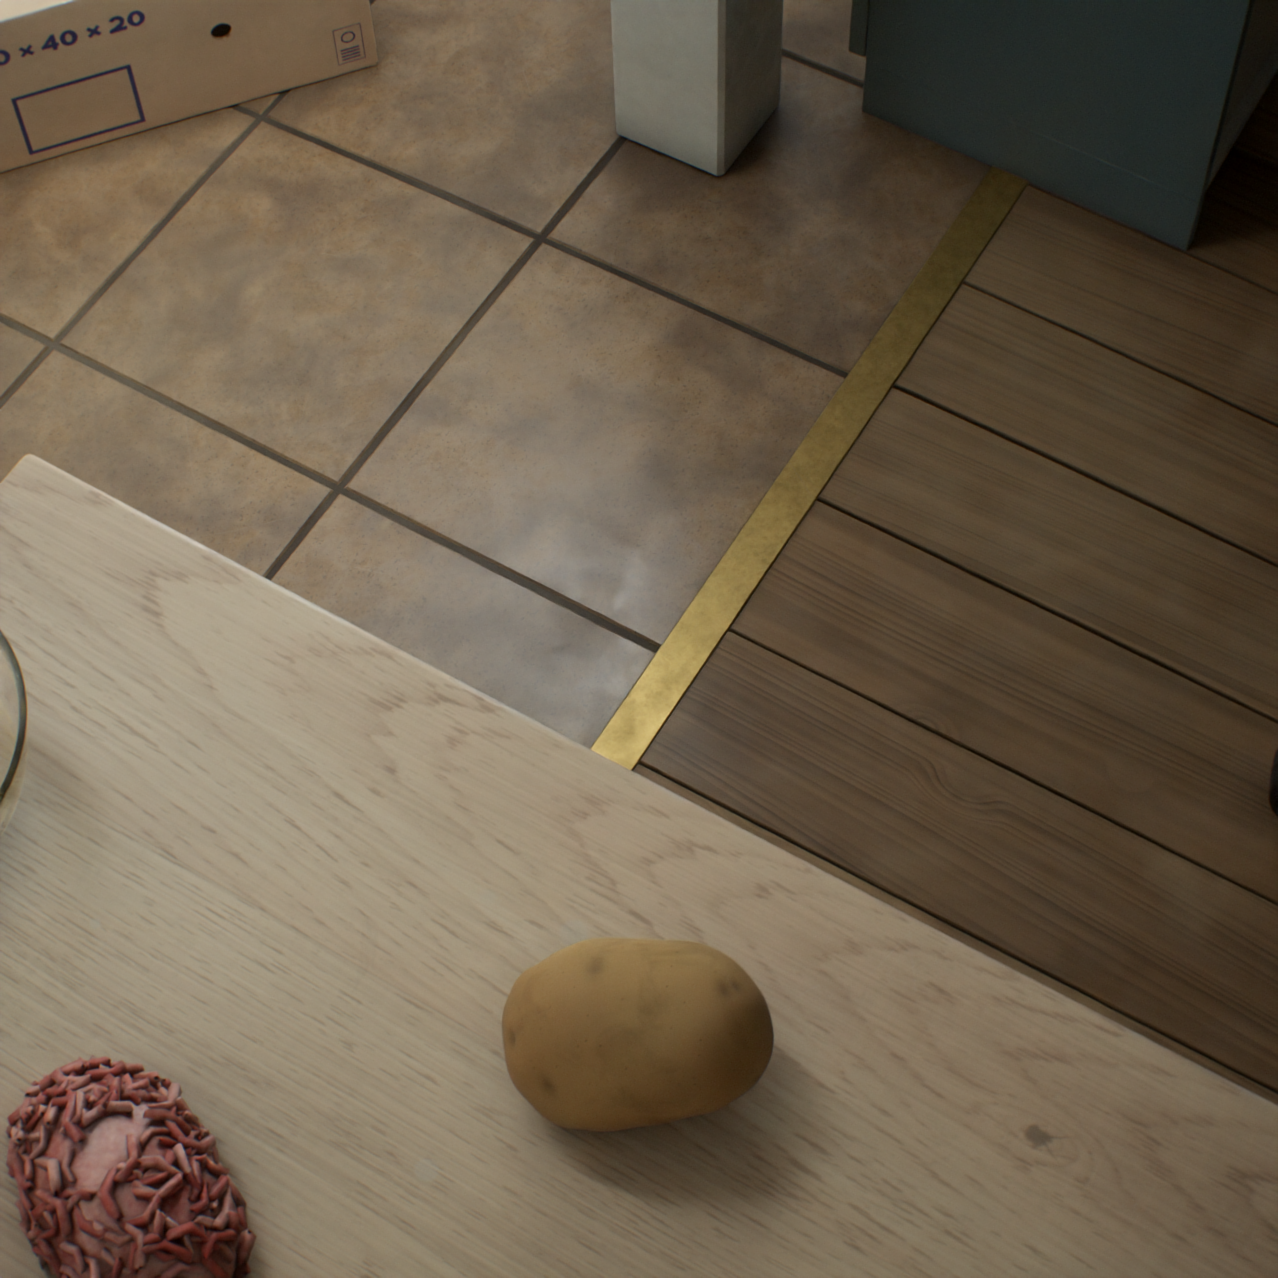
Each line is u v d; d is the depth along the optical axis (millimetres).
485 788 846
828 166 2158
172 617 888
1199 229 2108
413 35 2266
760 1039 748
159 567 900
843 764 1834
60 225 2154
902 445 1990
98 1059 778
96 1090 758
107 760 857
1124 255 2094
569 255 2110
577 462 1991
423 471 1991
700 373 2036
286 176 2174
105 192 2173
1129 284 2076
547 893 824
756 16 2033
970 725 1848
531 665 1889
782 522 1950
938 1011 796
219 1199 753
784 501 1961
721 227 2122
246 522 1970
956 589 1914
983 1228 755
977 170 2151
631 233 2121
